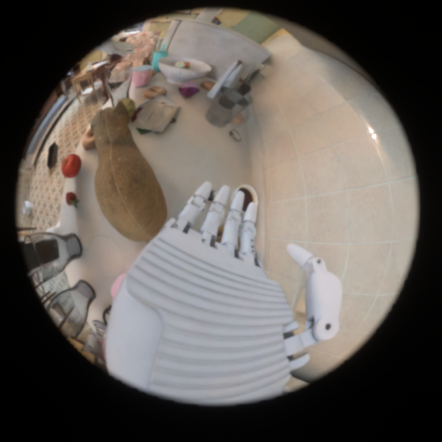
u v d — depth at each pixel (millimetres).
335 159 152
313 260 61
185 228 71
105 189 92
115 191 97
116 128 104
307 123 200
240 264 60
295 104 215
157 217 165
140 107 219
